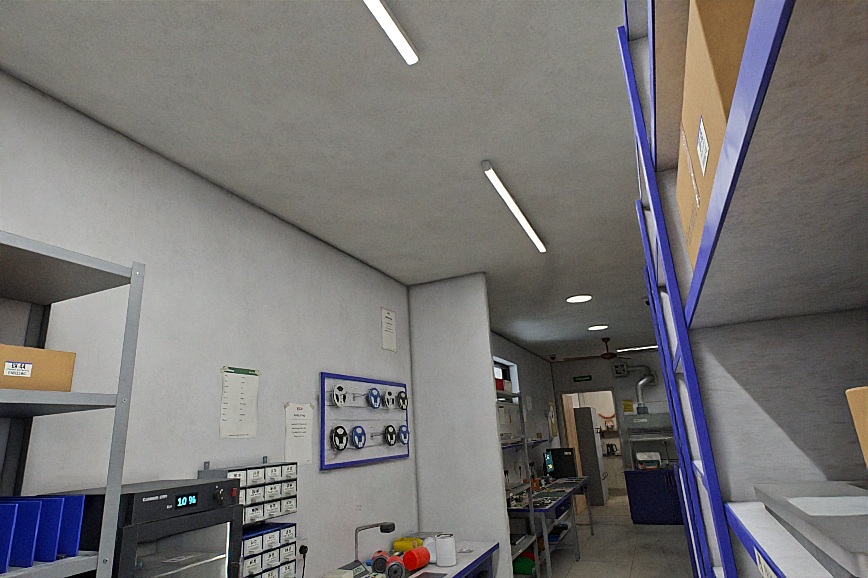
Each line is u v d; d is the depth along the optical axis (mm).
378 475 3055
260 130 1858
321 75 1597
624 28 795
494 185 2292
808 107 197
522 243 3147
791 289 486
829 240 352
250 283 2314
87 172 1687
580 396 11463
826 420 586
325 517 2529
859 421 219
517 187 2414
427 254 3241
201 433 1932
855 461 567
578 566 5308
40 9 1302
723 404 633
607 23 1457
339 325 2936
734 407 627
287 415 2395
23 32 1369
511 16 1412
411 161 2129
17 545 1059
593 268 3736
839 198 283
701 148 409
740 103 212
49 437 1451
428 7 1366
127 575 1207
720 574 1109
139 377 1736
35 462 1408
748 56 190
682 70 524
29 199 1508
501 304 4645
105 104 1671
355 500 2791
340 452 2700
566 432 8671
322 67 1563
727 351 645
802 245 360
